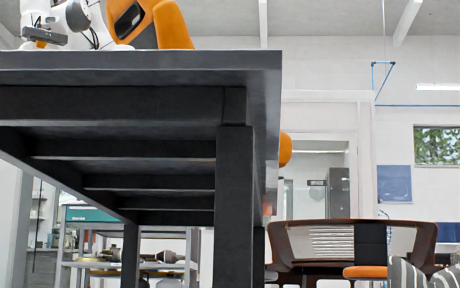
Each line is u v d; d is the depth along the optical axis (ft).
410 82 32.917
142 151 6.106
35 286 29.816
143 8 8.493
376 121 32.563
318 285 22.312
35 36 5.839
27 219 24.992
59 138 6.193
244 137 4.514
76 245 31.449
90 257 15.735
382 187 31.724
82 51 4.322
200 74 4.321
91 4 7.354
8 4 31.070
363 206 22.834
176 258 14.780
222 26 32.976
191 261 14.739
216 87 4.528
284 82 33.367
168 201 9.641
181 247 22.922
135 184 7.886
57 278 14.463
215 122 4.501
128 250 10.889
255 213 9.228
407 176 31.769
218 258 4.329
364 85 33.040
